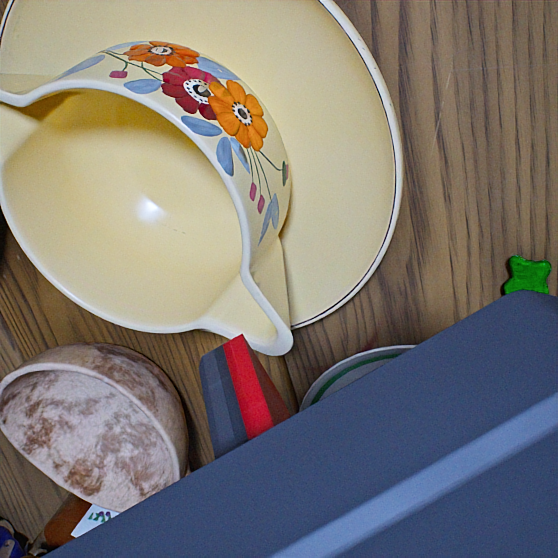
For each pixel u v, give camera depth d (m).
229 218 0.370
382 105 0.303
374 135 0.320
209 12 0.326
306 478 0.096
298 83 0.328
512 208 0.333
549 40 0.291
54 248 0.348
